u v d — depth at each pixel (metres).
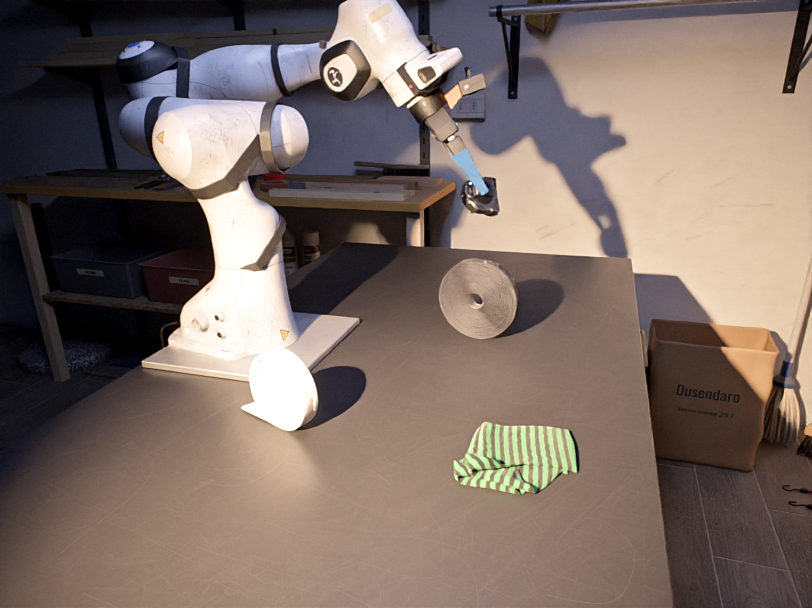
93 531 0.622
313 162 2.391
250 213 0.932
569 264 1.495
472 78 0.970
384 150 2.283
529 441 0.744
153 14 2.390
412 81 0.939
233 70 1.091
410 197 1.913
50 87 2.660
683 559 1.586
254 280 0.971
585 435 0.770
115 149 2.666
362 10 0.922
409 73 0.940
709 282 2.081
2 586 0.556
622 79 1.954
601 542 0.592
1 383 2.628
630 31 1.902
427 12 2.046
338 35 0.970
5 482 0.703
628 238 2.116
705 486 1.868
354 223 2.426
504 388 0.893
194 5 2.324
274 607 0.526
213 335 1.014
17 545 0.605
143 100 1.036
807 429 1.958
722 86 1.876
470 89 0.975
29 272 2.460
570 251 2.193
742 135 1.904
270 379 0.782
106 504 0.661
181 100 0.983
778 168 1.904
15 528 0.629
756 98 1.859
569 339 1.059
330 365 0.979
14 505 0.664
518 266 1.487
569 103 2.027
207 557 0.583
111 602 0.535
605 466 0.708
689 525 1.706
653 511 0.633
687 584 1.508
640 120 1.979
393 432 0.786
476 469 0.670
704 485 1.872
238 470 0.715
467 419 0.813
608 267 1.464
